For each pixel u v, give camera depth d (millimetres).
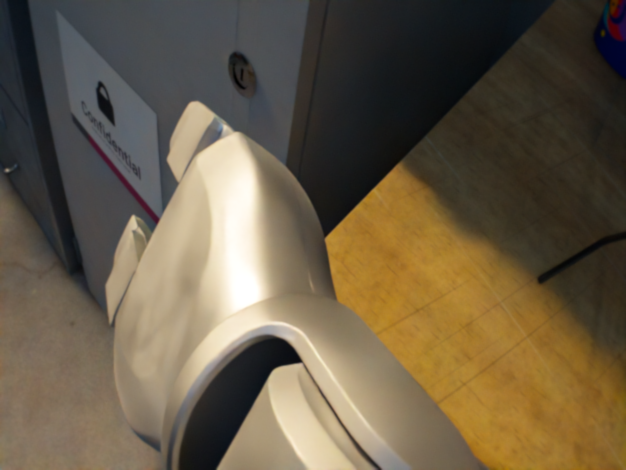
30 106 791
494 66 394
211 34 374
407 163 320
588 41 455
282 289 128
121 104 534
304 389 91
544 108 378
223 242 140
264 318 111
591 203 332
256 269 131
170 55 426
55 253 1120
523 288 284
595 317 281
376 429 83
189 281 144
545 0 780
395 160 593
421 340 257
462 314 269
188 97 435
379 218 294
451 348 257
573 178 342
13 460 869
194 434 124
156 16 415
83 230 875
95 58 533
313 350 101
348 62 375
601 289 293
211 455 128
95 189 724
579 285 292
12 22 682
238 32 353
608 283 297
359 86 412
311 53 330
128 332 168
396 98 492
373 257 279
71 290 1081
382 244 284
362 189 551
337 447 78
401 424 85
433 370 249
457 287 277
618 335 277
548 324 274
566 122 375
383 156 550
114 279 230
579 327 276
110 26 479
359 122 450
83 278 1101
